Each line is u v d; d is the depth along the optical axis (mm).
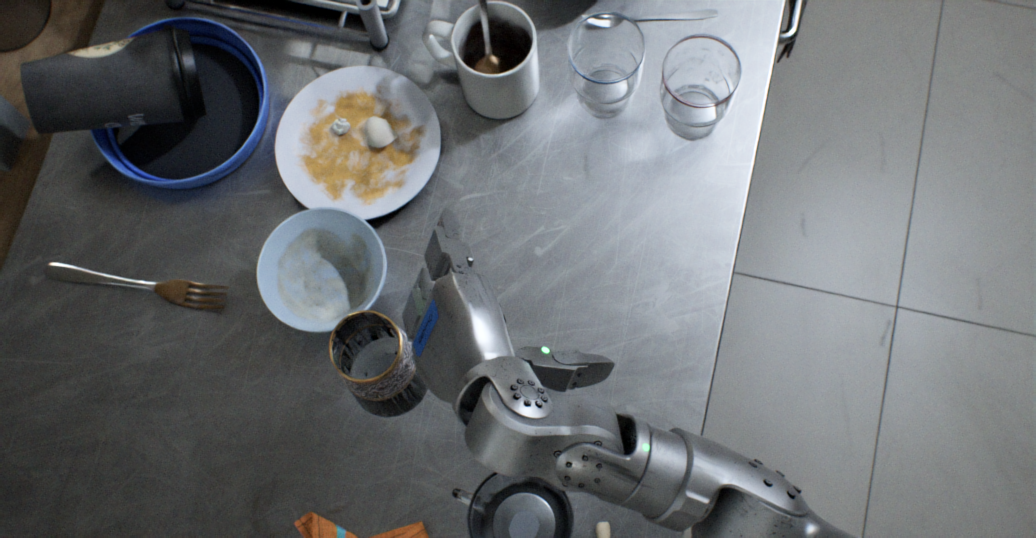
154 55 1066
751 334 1878
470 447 736
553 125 1134
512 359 756
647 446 745
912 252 1908
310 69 1164
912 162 1955
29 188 1182
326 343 1077
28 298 1104
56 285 1106
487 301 786
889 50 2019
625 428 787
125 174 1102
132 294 1100
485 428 723
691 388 1049
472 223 1107
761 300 1895
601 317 1073
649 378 1054
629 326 1069
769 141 1978
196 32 1168
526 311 1078
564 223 1102
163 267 1107
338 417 1056
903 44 2021
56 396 1074
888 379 1846
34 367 1083
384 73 1140
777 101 2000
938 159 1954
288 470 1043
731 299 1897
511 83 1066
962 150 1957
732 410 1842
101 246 1116
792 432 1828
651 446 749
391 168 1121
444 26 1075
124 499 1042
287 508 1033
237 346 1080
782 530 759
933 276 1894
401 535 1019
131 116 1080
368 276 1077
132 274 1106
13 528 1039
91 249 1116
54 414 1069
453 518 1024
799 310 1887
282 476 1042
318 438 1051
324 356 1074
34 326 1095
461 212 1110
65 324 1094
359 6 1090
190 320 1090
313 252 1090
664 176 1112
